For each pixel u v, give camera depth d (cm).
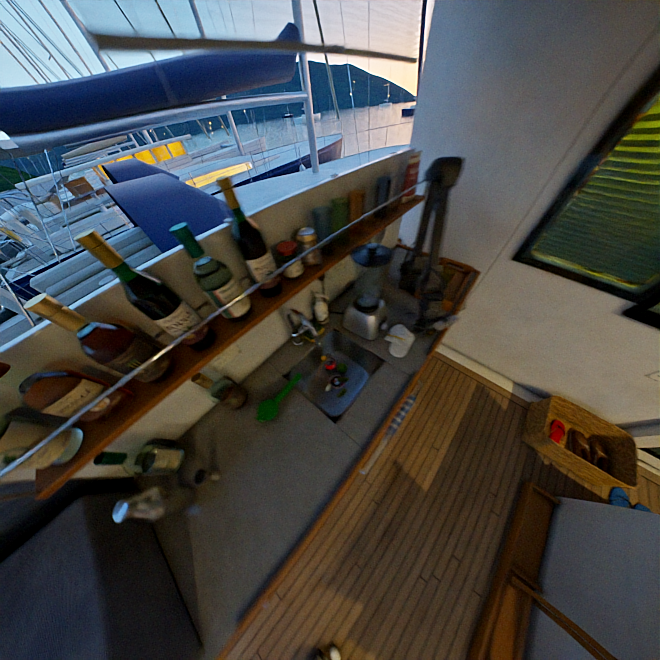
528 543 94.3
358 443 60.1
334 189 62.0
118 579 34.3
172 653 31.5
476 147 80.2
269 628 85.0
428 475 122.0
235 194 35.4
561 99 56.4
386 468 126.9
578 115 56.3
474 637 76.9
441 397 152.2
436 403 149.8
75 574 32.7
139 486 56.2
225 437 64.3
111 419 36.9
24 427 26.5
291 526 48.8
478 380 157.4
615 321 84.4
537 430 118.2
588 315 91.2
